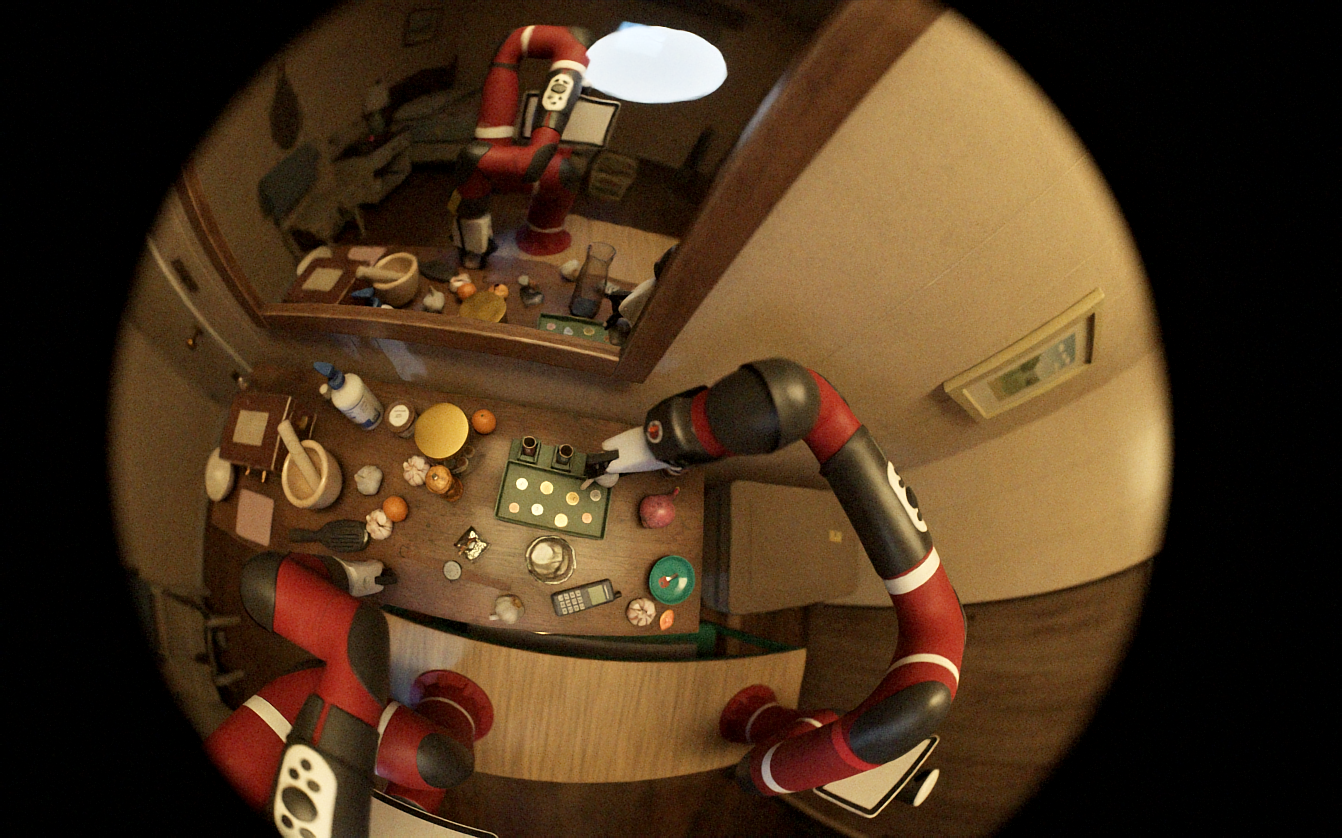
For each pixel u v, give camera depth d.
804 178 0.197
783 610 0.908
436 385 0.609
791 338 0.419
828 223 0.235
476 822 0.639
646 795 0.983
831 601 1.219
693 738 0.617
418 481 0.511
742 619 1.499
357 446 0.500
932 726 0.132
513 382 0.594
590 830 0.799
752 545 0.861
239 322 0.280
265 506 0.357
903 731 0.150
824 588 0.905
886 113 0.105
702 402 0.334
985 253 0.176
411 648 0.498
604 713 0.588
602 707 0.592
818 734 0.252
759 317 0.389
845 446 0.344
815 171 0.186
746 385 0.288
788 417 0.265
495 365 0.536
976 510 0.666
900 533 0.291
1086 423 0.250
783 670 0.762
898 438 0.715
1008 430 0.558
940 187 0.142
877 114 0.110
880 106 0.101
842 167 0.173
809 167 0.185
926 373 0.428
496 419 0.626
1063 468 0.339
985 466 0.656
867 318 0.348
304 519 0.405
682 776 1.077
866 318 0.349
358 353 0.474
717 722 0.651
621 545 0.631
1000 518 0.563
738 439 0.304
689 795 1.029
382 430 0.531
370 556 0.450
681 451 0.334
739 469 1.067
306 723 0.074
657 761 0.566
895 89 0.078
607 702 0.601
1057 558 0.301
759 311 0.378
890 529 0.299
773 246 0.280
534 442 0.574
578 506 0.624
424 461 0.529
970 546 0.657
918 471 0.945
